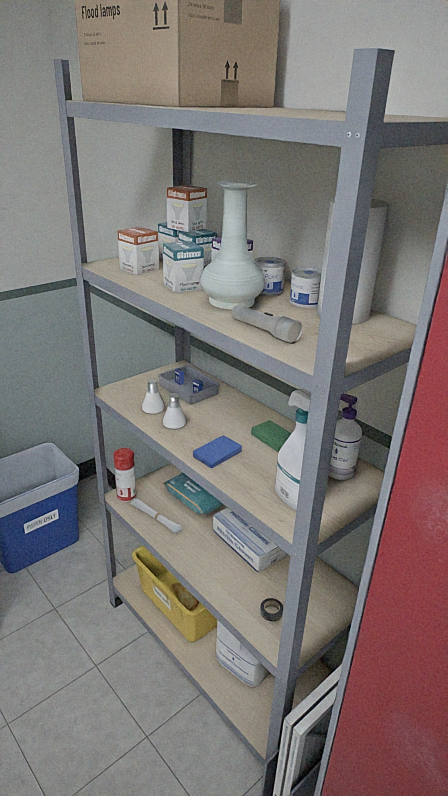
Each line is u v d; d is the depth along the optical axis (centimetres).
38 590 211.9
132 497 180.3
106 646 191.6
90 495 262.1
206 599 146.6
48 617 201.3
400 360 101.9
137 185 174.6
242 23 105.4
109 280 133.2
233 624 139.9
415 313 113.6
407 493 72.2
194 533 168.2
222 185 106.8
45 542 222.2
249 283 113.5
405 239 110.3
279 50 119.2
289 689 129.9
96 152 186.8
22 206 201.7
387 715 89.4
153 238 136.6
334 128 73.8
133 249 134.6
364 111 69.6
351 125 71.5
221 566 156.8
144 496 182.7
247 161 136.0
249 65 110.2
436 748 83.0
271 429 143.6
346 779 104.7
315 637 137.3
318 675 171.5
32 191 202.0
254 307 119.1
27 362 227.7
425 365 64.3
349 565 153.2
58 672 182.6
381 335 107.3
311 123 76.3
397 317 117.2
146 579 189.7
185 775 156.3
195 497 175.2
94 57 115.6
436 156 100.6
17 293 213.4
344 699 97.2
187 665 173.1
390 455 72.4
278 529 113.4
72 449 261.1
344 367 89.4
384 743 92.3
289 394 150.4
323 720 126.9
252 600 146.7
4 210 198.1
